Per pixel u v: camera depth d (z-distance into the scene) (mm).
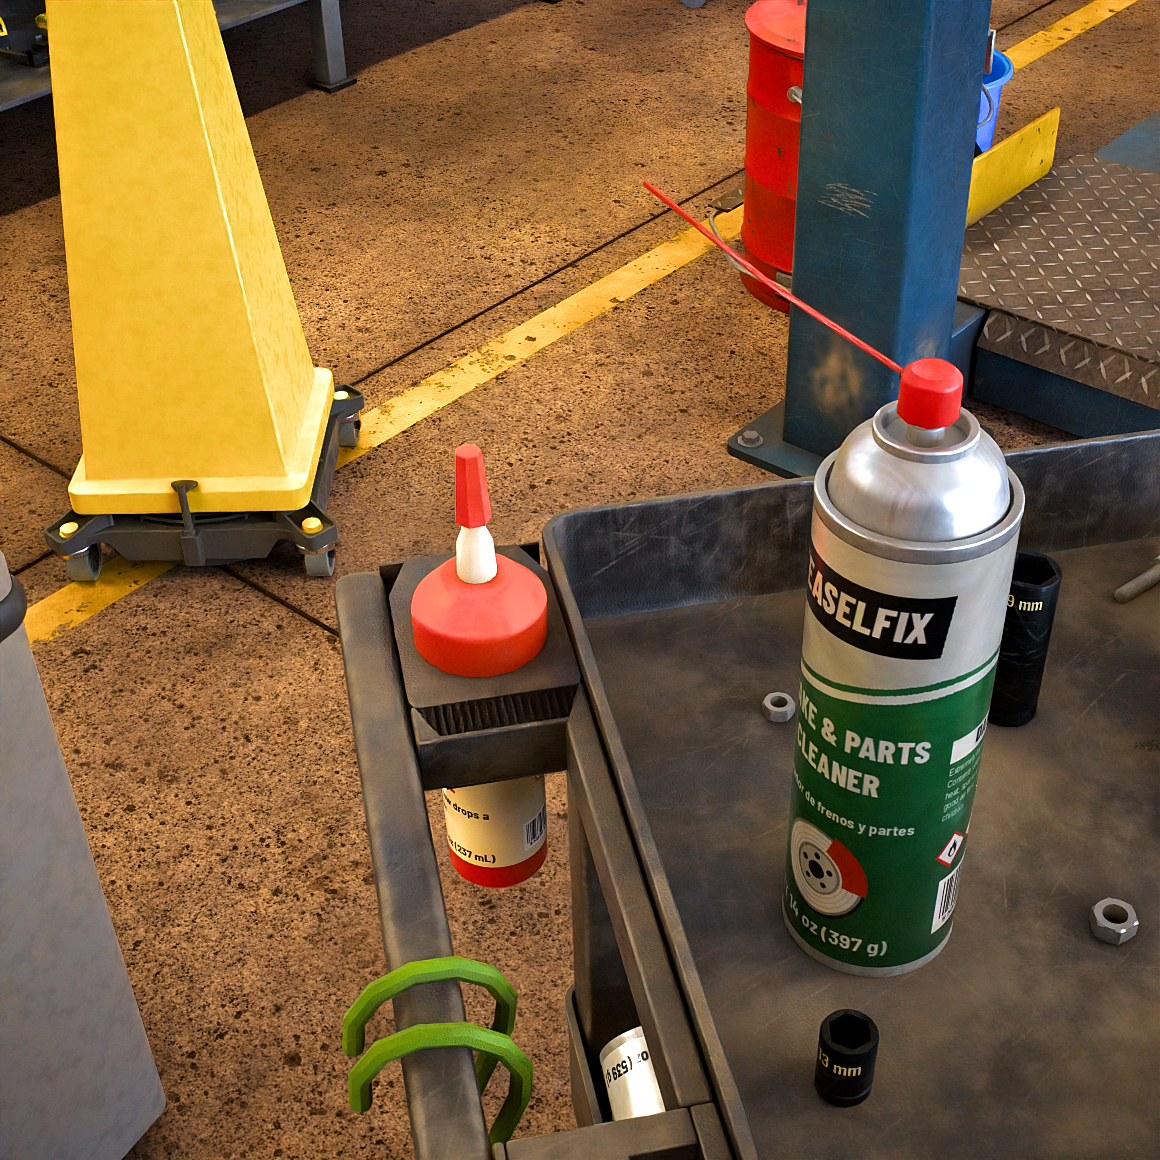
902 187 2069
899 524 505
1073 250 2546
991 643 539
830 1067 568
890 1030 604
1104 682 754
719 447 2437
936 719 545
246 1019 1633
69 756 1943
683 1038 544
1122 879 659
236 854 1811
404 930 584
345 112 3518
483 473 662
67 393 2612
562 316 2767
